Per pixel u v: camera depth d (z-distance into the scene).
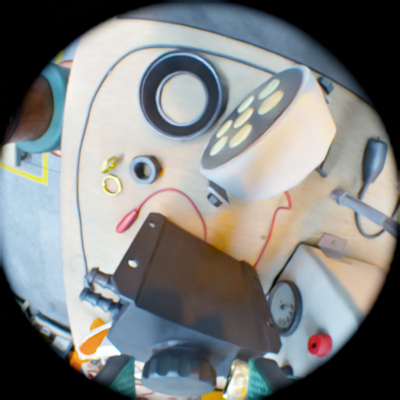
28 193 1.258
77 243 0.252
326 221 0.210
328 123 0.086
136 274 0.124
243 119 0.109
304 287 0.180
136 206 0.223
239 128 0.109
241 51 0.156
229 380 0.125
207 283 0.166
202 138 0.188
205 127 0.168
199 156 0.195
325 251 0.206
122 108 0.183
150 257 0.146
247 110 0.111
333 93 0.160
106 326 0.249
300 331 0.161
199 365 0.110
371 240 0.214
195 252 0.196
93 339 0.279
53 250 1.438
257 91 0.124
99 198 0.223
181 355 0.114
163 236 0.187
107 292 0.284
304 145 0.083
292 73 0.091
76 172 0.209
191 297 0.142
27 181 1.221
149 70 0.153
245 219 0.217
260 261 0.238
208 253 0.210
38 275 1.588
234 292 0.178
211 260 0.202
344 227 0.211
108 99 0.180
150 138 0.192
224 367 0.142
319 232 0.216
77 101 0.182
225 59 0.160
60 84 0.413
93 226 0.239
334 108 0.165
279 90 0.092
